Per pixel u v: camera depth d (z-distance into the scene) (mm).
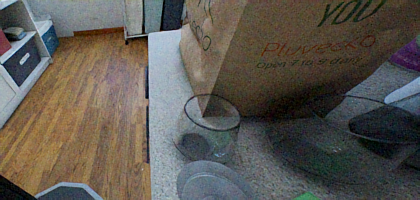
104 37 2852
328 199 242
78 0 2670
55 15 2899
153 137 339
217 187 103
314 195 238
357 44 228
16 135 1591
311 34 219
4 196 557
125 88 1818
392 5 199
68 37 3104
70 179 1208
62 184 946
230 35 248
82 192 898
